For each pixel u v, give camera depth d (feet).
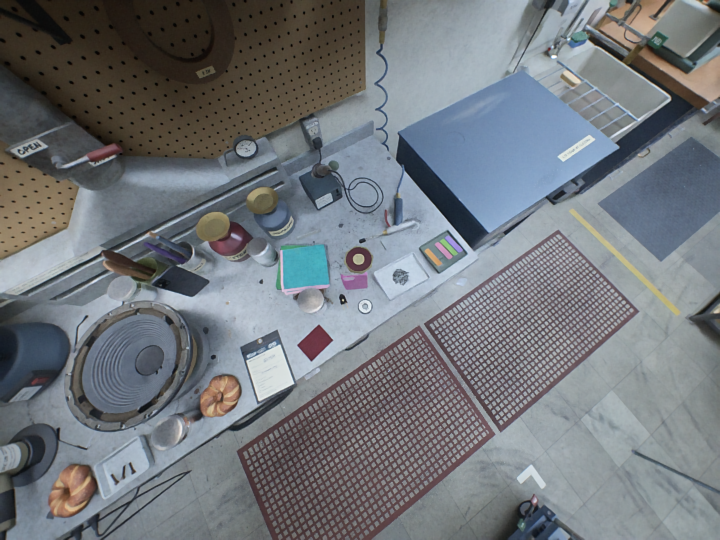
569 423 4.728
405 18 2.400
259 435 4.666
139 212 2.009
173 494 4.359
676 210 6.309
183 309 2.519
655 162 6.833
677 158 6.879
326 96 2.512
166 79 1.718
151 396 1.881
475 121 3.229
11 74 1.205
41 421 2.180
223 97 2.007
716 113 7.488
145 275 2.340
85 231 1.890
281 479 4.434
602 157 3.035
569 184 3.497
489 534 4.176
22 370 2.058
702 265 5.809
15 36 1.239
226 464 4.513
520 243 6.000
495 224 2.720
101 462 2.028
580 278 5.694
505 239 6.036
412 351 5.165
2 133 1.240
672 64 3.992
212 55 1.564
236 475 4.457
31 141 1.306
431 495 4.360
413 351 5.173
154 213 2.095
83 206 1.810
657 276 5.718
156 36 1.524
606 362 5.094
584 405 4.830
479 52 3.330
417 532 4.188
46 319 2.484
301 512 4.273
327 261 2.694
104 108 1.657
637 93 4.017
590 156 3.039
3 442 2.123
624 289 5.614
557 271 5.750
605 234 6.083
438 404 4.843
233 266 2.675
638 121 3.634
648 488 4.377
